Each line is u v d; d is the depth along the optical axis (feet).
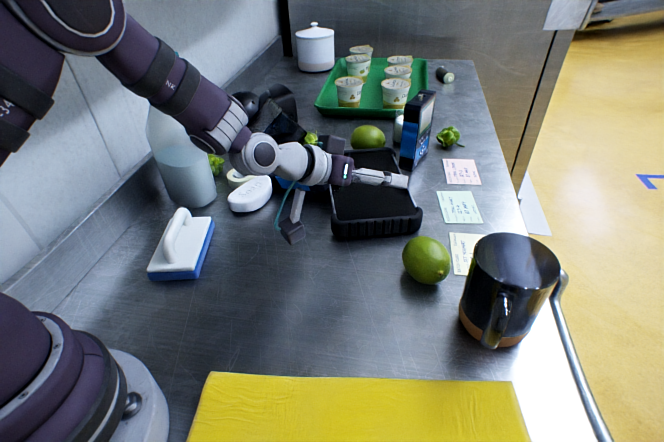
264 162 1.215
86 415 0.966
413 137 2.274
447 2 4.257
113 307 1.681
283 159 1.279
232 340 1.527
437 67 3.951
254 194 2.163
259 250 1.924
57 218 1.940
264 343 1.511
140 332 1.574
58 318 1.031
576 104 10.123
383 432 1.231
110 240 1.984
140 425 1.136
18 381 0.860
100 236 1.912
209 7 3.197
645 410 4.140
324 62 3.891
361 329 1.542
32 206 1.802
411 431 1.230
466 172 2.392
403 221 1.892
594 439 1.208
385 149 2.421
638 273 5.548
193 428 1.260
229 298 1.693
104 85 2.160
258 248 1.936
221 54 3.486
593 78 11.485
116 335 1.567
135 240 2.023
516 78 4.622
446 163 2.484
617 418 4.065
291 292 1.704
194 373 1.425
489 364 1.405
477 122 2.936
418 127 2.233
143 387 1.228
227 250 1.934
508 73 4.604
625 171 7.584
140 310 1.662
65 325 1.012
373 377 1.385
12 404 0.855
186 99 1.014
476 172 2.388
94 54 0.804
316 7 4.545
